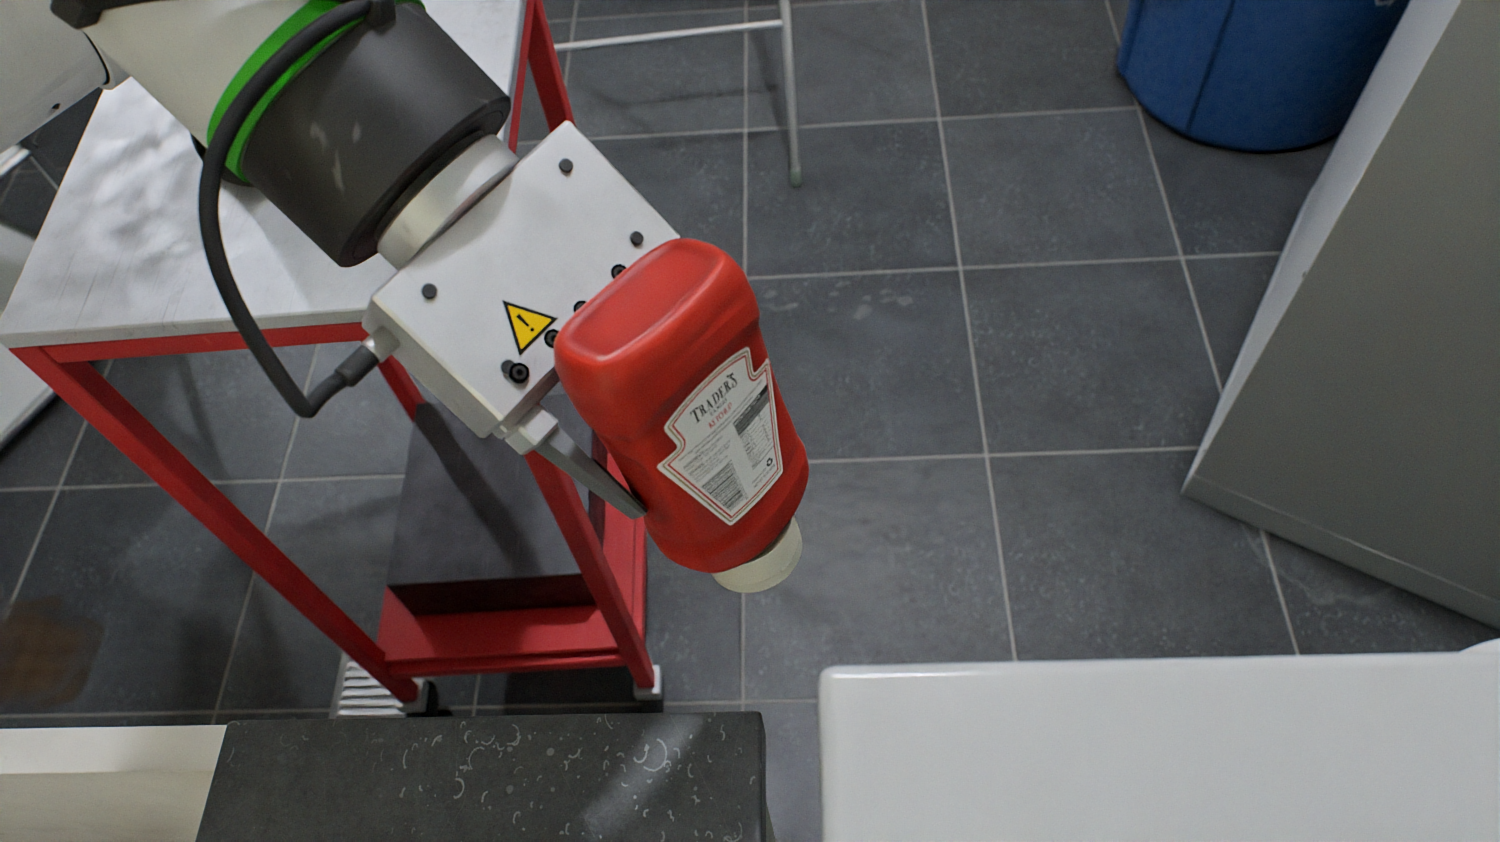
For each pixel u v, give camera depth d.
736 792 0.560
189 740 0.644
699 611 1.604
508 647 1.359
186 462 0.952
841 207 2.032
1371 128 1.222
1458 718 0.312
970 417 1.752
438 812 0.567
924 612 1.573
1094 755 0.315
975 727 0.322
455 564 1.317
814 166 2.098
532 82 2.308
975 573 1.601
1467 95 0.961
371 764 0.584
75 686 1.619
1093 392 1.759
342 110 0.384
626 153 2.162
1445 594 1.494
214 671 1.615
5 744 0.652
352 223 0.398
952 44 2.264
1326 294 1.212
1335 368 1.288
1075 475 1.677
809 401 1.795
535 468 0.941
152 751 0.642
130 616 1.678
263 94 0.372
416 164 0.391
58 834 0.780
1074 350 1.808
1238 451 1.499
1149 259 1.903
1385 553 1.498
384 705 1.562
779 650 1.560
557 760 0.577
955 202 2.016
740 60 2.292
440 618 1.389
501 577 1.302
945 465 1.706
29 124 0.655
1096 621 1.544
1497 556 1.385
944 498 1.674
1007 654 1.528
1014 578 1.591
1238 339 1.793
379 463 1.798
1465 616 1.504
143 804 0.703
